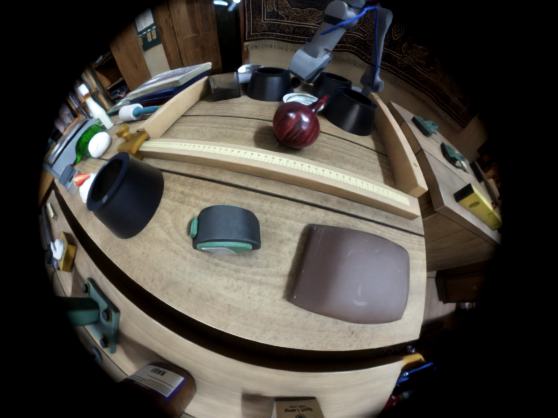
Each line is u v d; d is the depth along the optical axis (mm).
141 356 90
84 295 96
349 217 177
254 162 181
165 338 114
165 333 117
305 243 152
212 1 691
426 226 226
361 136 260
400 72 641
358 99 265
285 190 190
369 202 176
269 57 978
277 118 176
